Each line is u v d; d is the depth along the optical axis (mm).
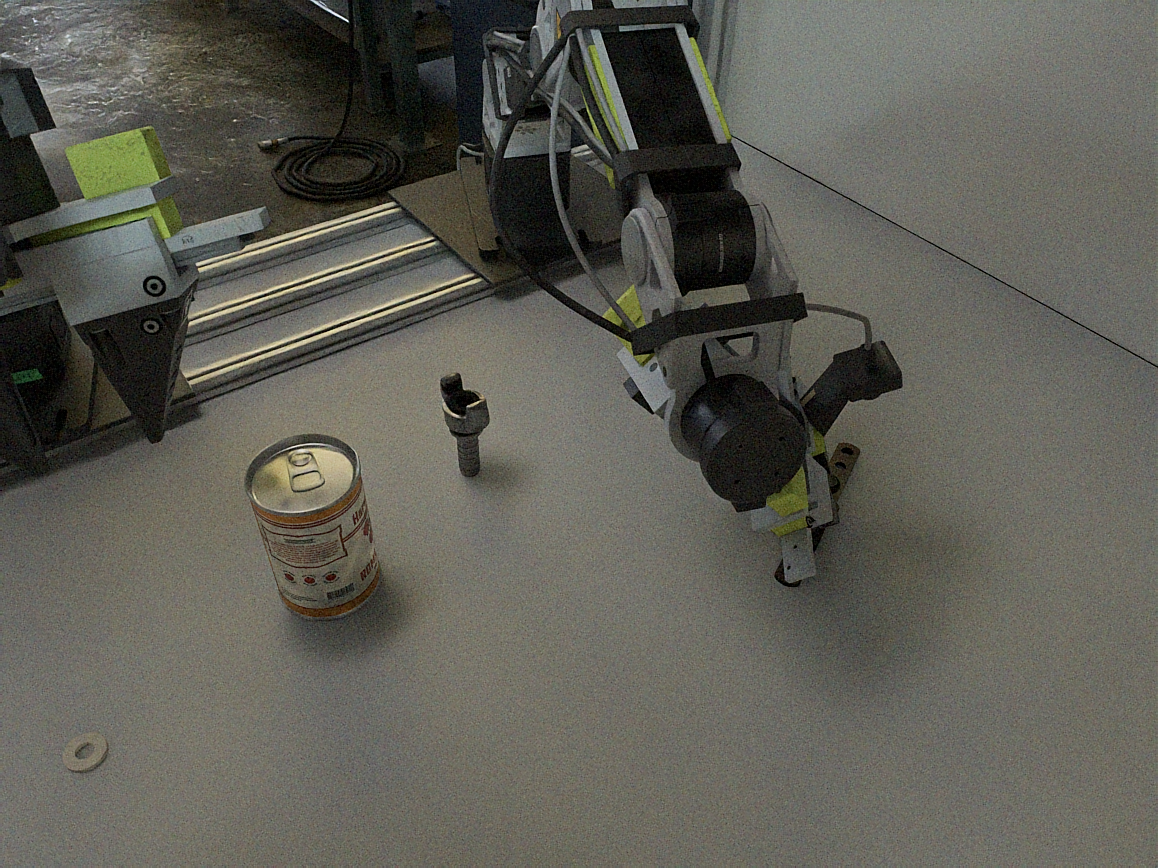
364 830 532
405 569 675
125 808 538
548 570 677
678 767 566
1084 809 550
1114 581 681
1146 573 687
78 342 807
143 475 739
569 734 581
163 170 366
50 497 719
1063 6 819
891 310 934
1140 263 851
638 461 764
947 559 693
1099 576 684
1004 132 912
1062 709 600
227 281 947
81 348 800
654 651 628
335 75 3322
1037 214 917
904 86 984
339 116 3065
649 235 527
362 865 518
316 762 563
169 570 669
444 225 987
